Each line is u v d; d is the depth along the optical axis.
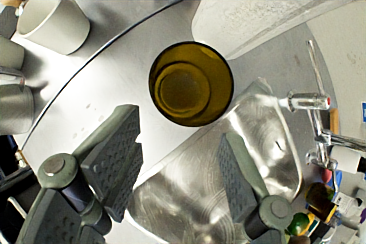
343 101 0.255
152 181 0.351
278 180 0.345
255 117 0.303
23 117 0.136
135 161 0.078
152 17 0.179
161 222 0.267
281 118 0.230
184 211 0.375
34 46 0.147
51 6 0.103
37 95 0.162
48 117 0.170
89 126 0.184
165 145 0.203
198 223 0.386
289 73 0.226
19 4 0.091
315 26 0.214
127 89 0.187
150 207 0.281
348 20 0.104
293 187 0.286
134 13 0.174
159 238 0.221
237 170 0.055
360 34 0.092
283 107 0.230
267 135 0.303
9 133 0.116
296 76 0.230
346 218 0.319
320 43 0.236
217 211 0.398
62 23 0.102
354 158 0.185
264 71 0.216
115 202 0.051
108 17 0.168
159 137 0.201
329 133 0.171
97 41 0.171
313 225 0.316
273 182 0.360
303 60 0.231
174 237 0.255
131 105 0.071
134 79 0.187
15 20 0.114
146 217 0.242
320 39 0.227
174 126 0.202
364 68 0.128
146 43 0.184
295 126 0.241
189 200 0.383
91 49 0.171
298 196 0.277
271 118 0.253
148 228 0.220
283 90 0.226
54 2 0.100
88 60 0.174
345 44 0.156
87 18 0.153
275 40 0.214
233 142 0.071
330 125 0.250
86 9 0.159
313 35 0.241
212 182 0.389
